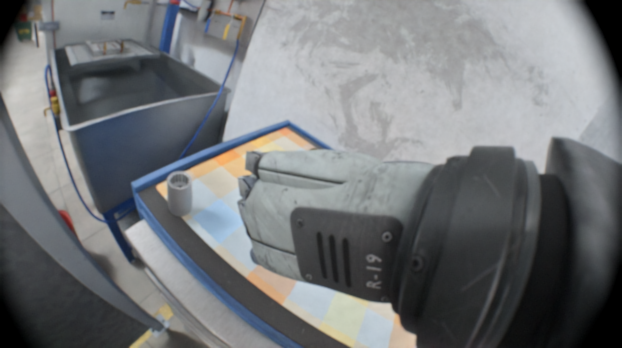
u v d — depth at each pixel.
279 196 0.079
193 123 0.709
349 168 0.068
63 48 0.513
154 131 0.560
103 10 0.610
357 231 0.057
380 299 0.056
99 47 0.580
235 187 0.283
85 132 0.330
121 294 0.287
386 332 0.195
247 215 0.092
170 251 0.199
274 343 0.171
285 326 0.169
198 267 0.182
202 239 0.205
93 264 0.199
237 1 0.638
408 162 0.065
